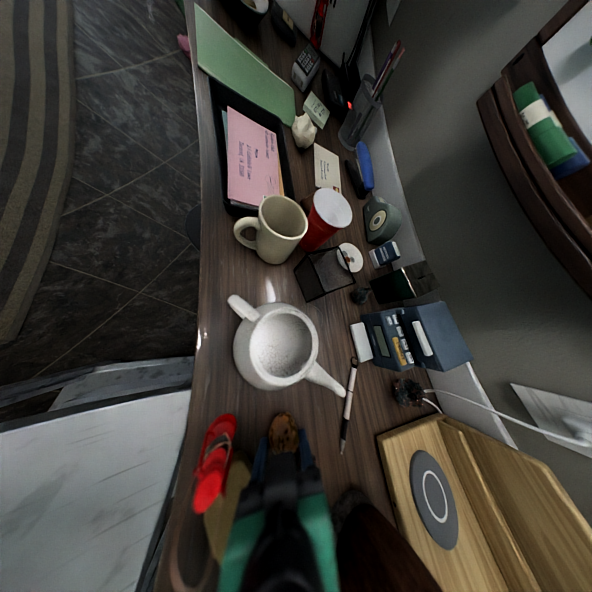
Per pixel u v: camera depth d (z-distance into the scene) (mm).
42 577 227
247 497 140
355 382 295
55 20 1035
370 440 276
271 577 98
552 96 265
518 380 284
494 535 281
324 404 261
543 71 274
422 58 424
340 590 185
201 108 328
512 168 243
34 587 225
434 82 395
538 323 266
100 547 238
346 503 226
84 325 713
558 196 217
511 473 276
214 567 182
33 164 815
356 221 439
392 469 259
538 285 265
